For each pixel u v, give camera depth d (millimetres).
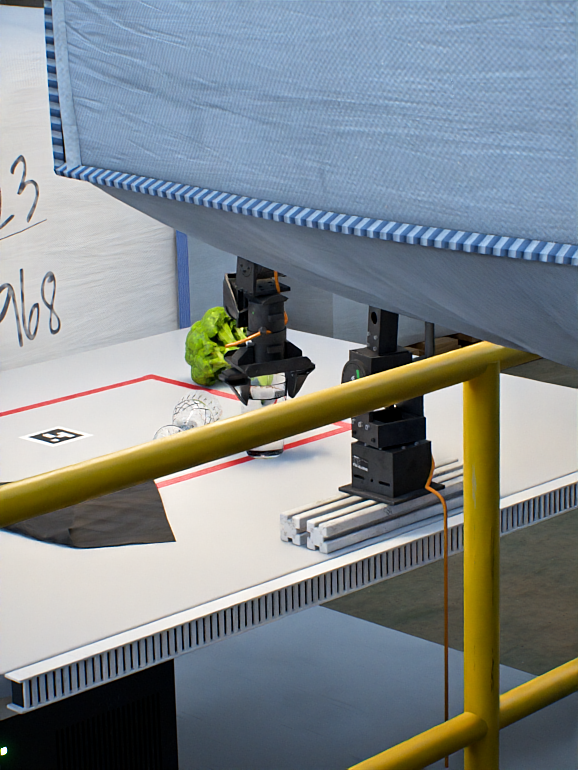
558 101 1439
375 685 4085
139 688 3378
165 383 4032
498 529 2886
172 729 3442
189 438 2454
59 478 2320
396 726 3899
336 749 3809
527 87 1451
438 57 1489
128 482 2386
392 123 1535
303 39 1571
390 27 1509
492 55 1460
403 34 1503
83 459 3571
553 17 1422
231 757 3786
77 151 1860
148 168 1785
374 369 3175
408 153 1537
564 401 3846
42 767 3262
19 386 4036
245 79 1635
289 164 1632
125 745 3375
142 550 3124
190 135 1721
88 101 1830
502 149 1481
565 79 1431
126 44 1757
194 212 1799
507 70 1456
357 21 1528
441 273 1599
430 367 2745
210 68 1667
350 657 4223
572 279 1509
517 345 1806
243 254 1865
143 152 1783
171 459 2427
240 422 2512
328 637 4328
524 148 1469
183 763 3766
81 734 3308
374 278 1702
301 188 1631
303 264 1802
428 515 3232
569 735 3839
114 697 3344
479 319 1654
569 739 3823
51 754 3271
